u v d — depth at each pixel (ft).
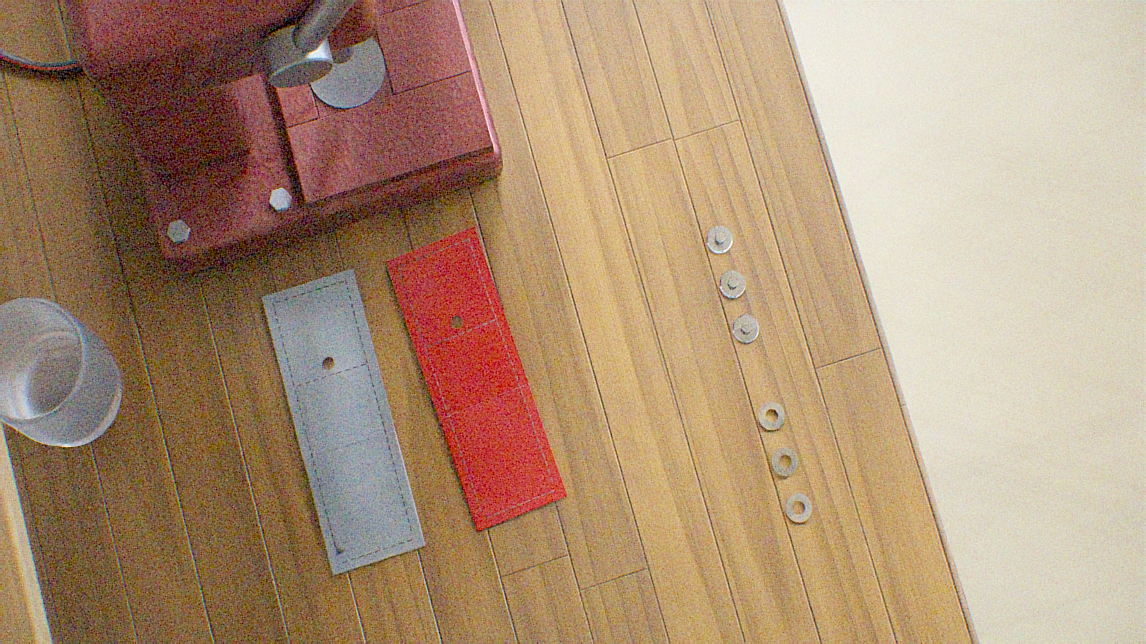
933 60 7.432
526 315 4.256
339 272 4.261
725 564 4.171
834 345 4.248
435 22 4.157
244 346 4.242
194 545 4.173
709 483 4.199
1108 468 7.185
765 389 4.232
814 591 4.163
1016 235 7.324
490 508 4.180
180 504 4.186
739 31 4.361
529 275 4.270
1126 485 7.176
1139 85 7.420
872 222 7.329
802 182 4.307
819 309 4.261
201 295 4.260
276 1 3.497
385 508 4.179
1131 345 7.259
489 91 4.337
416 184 4.159
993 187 7.353
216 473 4.198
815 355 4.245
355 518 4.175
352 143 4.113
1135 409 7.221
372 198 4.154
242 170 4.150
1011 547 7.137
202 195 4.140
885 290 7.288
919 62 7.430
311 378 4.223
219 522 4.181
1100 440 7.202
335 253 4.276
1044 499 7.166
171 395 4.224
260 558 4.169
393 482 4.188
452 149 4.112
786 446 4.213
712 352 4.245
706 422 4.220
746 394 4.230
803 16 7.457
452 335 4.239
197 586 4.159
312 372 4.225
